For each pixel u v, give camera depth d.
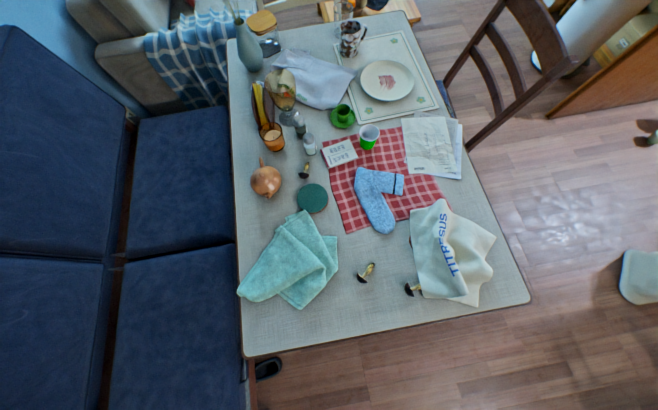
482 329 1.239
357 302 0.633
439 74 1.826
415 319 0.613
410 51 0.923
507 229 1.407
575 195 1.458
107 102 1.121
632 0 1.294
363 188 0.722
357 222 0.705
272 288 0.634
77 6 1.105
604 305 1.251
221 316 0.922
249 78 0.917
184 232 1.037
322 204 0.717
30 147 0.791
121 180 1.245
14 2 0.938
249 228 0.715
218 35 1.205
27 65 0.836
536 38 0.787
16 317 0.677
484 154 1.580
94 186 0.973
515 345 1.209
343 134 0.812
